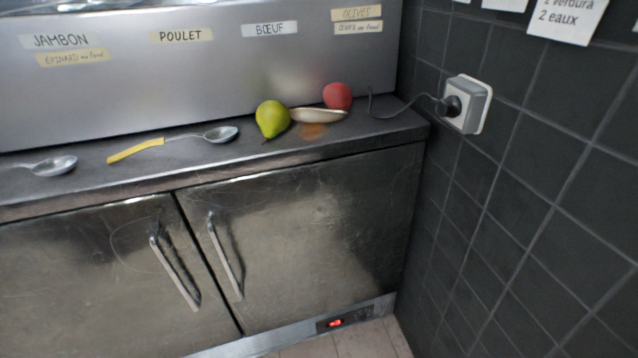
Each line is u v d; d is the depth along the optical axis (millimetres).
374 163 631
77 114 558
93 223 524
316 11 572
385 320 1157
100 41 504
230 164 529
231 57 577
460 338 704
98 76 533
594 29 306
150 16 504
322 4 568
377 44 645
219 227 611
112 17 491
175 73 565
